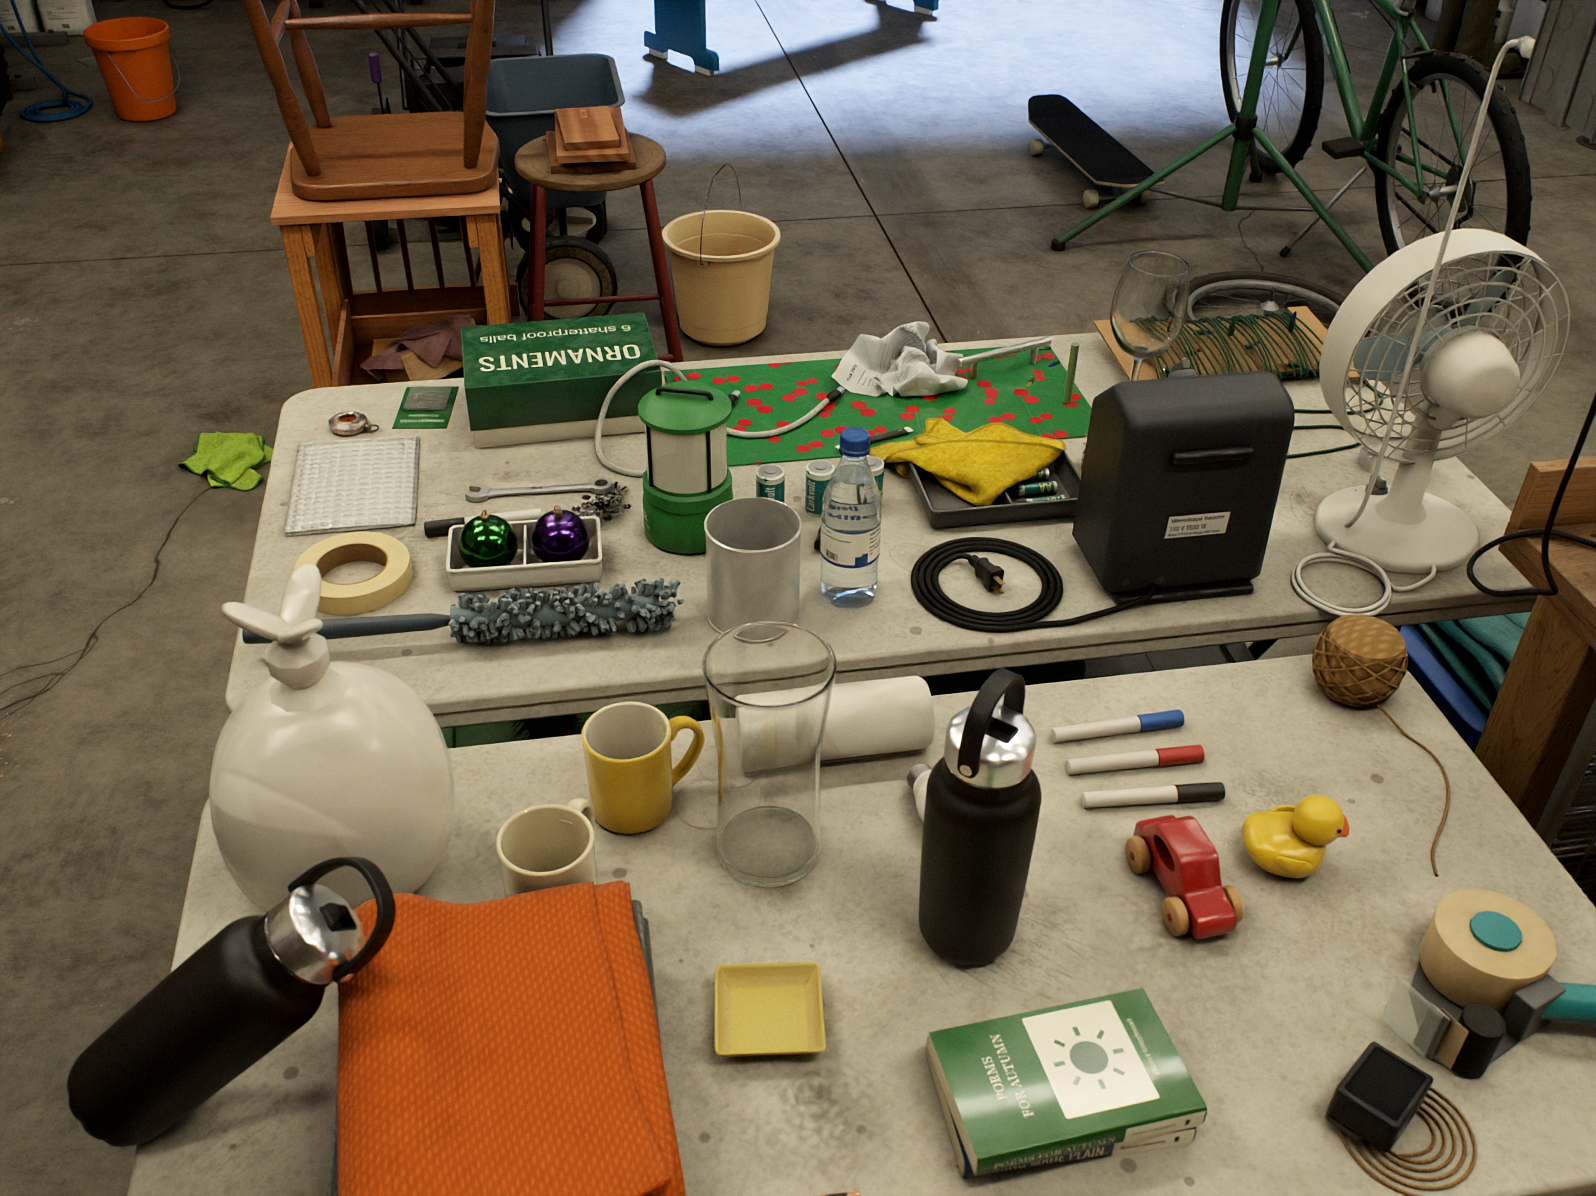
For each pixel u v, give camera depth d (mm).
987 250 4163
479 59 2748
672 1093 1123
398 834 1191
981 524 1741
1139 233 4276
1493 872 1318
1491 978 1165
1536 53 1281
